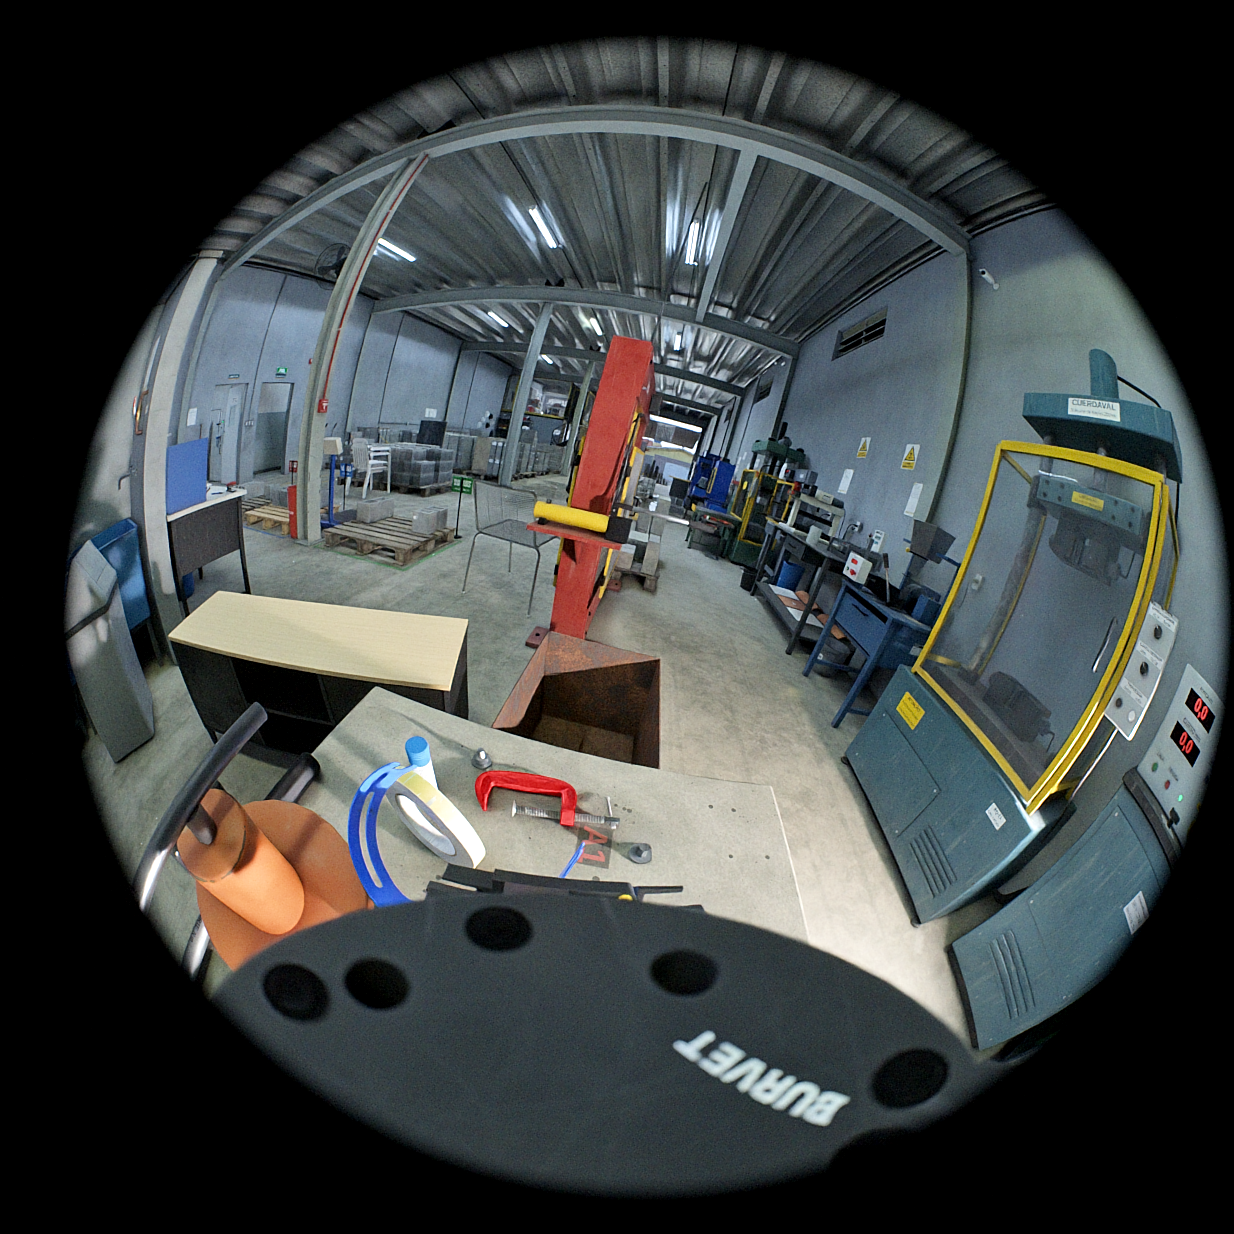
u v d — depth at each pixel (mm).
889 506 2665
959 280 1177
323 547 2285
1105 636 395
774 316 4866
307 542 2243
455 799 352
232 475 3325
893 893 907
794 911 308
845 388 3627
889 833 1127
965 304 1234
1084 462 452
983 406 1462
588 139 1056
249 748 695
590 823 384
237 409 2761
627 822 398
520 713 1116
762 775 1467
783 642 2945
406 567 2390
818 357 4544
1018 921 383
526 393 6024
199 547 785
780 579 4039
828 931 782
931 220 892
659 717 1038
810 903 891
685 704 1833
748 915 302
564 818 362
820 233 2127
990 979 309
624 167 1639
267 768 691
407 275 3991
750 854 384
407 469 4446
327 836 163
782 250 2616
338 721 733
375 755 356
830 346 4095
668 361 9823
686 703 1843
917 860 907
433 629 974
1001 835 604
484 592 2375
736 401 11364
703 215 2427
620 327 7520
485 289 4945
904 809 1099
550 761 455
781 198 1735
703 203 2192
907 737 1243
